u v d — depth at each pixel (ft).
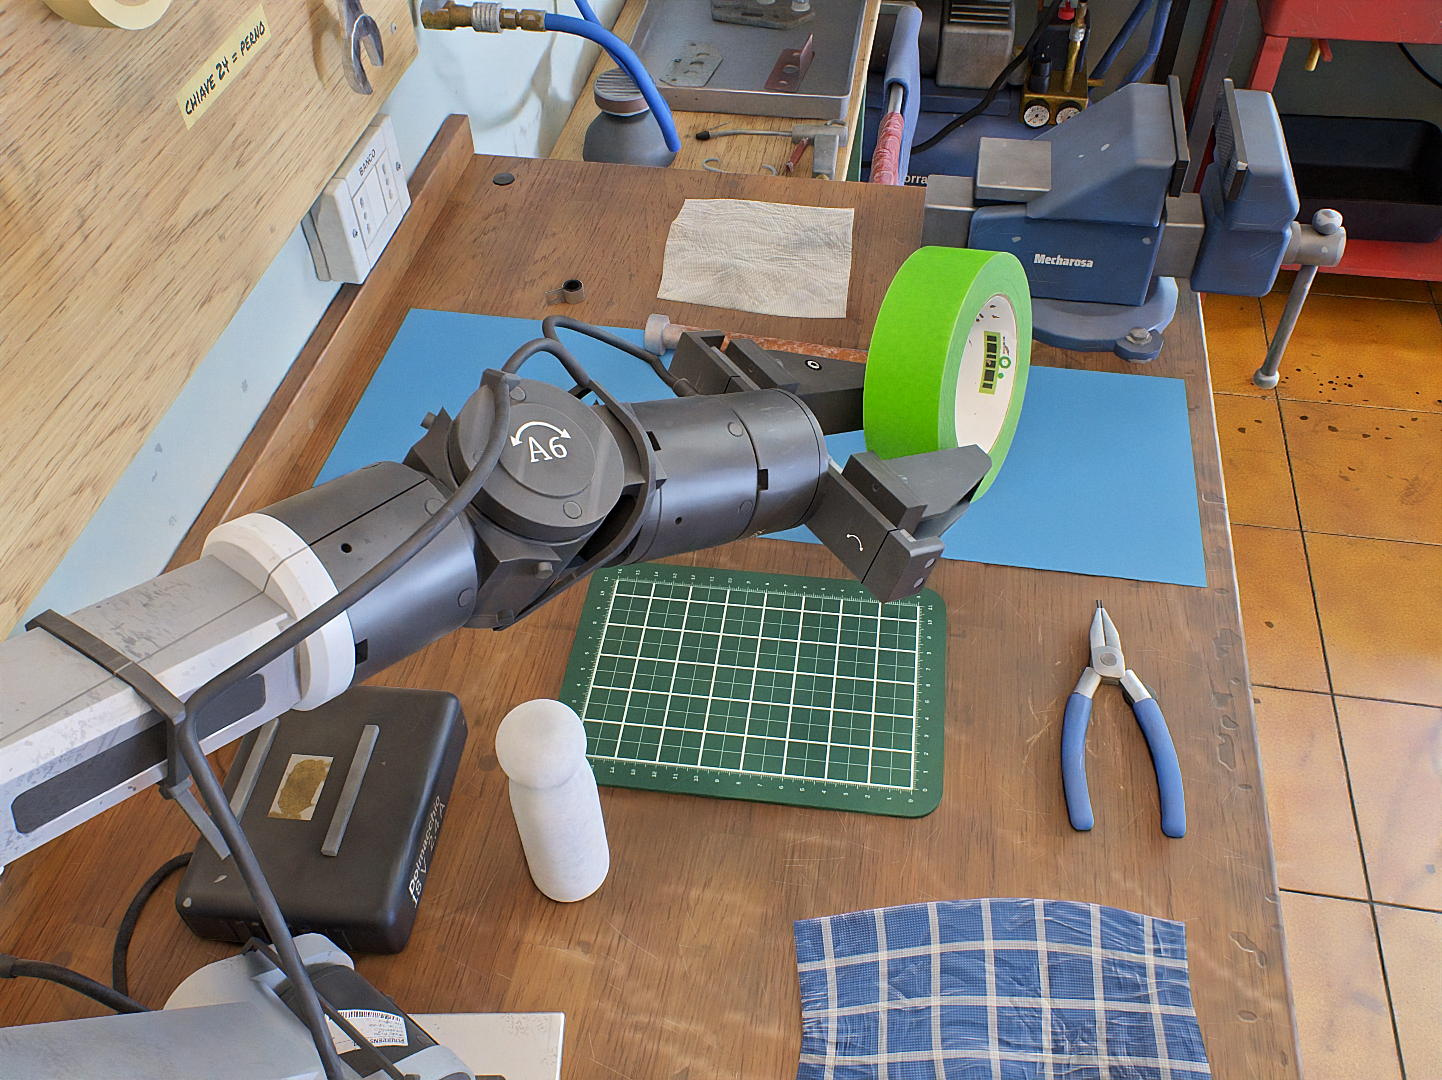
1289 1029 2.108
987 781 2.439
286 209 2.839
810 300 3.477
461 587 1.229
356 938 2.141
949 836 2.361
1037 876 2.302
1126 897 2.272
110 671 1.011
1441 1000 5.107
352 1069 1.543
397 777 2.280
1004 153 3.250
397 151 3.334
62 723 0.964
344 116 3.065
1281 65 8.431
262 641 1.084
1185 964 2.183
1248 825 2.365
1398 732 5.968
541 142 4.916
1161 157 2.960
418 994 2.176
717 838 2.367
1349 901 5.400
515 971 2.200
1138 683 2.549
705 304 3.474
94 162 2.176
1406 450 7.252
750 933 2.239
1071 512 2.913
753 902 2.279
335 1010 1.581
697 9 5.826
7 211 1.985
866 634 2.674
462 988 2.182
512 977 2.193
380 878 2.146
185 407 2.698
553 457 1.307
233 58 2.561
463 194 3.876
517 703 2.585
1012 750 2.485
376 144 3.205
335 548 1.134
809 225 3.723
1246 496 7.031
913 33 5.895
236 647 1.068
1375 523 6.874
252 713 1.108
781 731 2.512
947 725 2.528
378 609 1.151
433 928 2.257
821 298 3.482
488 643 2.692
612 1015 2.145
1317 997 5.123
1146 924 2.234
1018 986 2.162
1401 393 7.583
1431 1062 4.944
